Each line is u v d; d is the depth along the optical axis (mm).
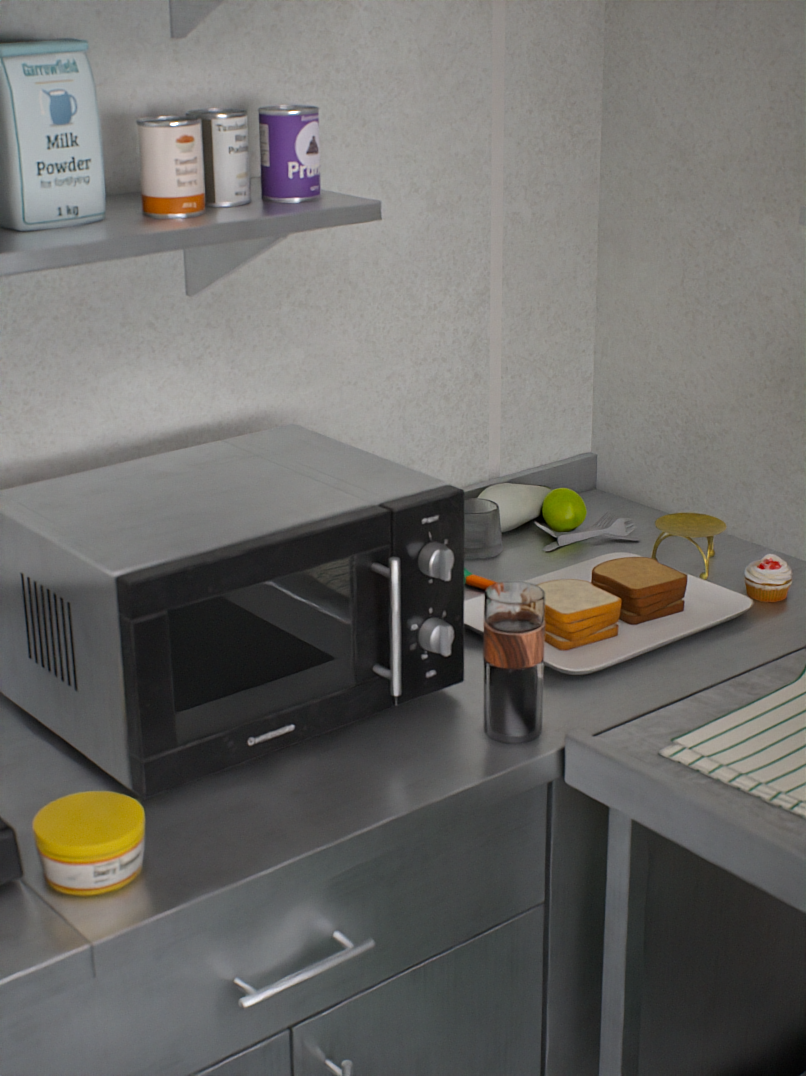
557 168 2566
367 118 2313
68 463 2160
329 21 2230
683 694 2047
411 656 1982
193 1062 1713
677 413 2613
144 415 2214
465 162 2446
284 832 1749
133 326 2166
